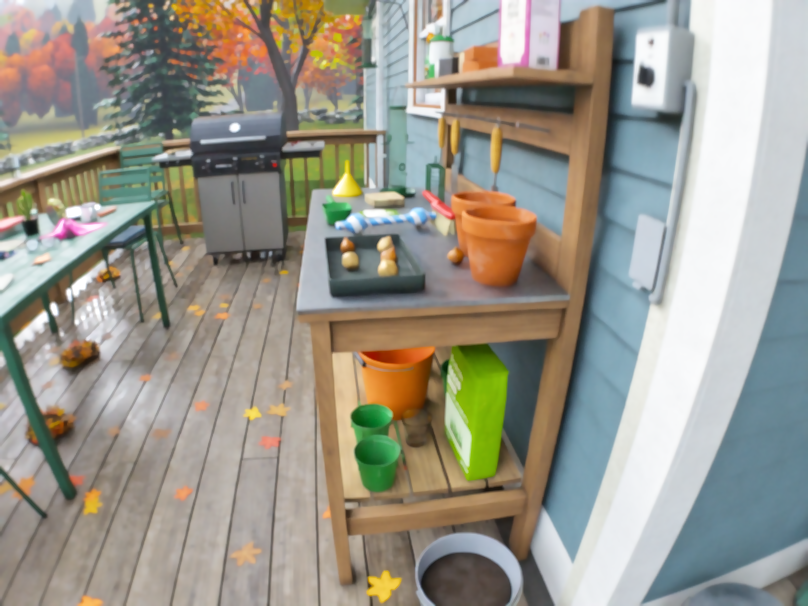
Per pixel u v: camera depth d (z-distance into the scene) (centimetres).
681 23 61.0
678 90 61.3
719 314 59.5
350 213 142.3
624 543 83.4
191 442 178.0
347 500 119.7
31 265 149.3
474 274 100.2
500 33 91.8
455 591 106.3
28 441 167.1
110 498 146.5
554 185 112.1
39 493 143.0
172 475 160.4
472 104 172.9
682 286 67.3
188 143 392.3
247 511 148.2
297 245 415.1
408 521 118.9
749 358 64.3
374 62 495.3
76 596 109.2
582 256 92.8
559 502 118.3
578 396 108.1
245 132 327.2
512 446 151.1
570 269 94.8
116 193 290.1
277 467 170.0
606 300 93.5
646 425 77.8
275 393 211.7
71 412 188.8
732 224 55.7
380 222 133.3
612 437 91.8
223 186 339.2
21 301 121.1
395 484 124.4
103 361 230.5
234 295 315.6
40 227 203.3
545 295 94.8
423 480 125.9
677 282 68.4
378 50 388.5
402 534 142.6
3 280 132.1
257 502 152.2
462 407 123.7
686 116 61.5
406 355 162.0
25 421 179.2
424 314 92.1
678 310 68.6
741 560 99.0
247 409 199.7
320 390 96.1
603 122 81.9
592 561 95.5
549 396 107.9
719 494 82.0
